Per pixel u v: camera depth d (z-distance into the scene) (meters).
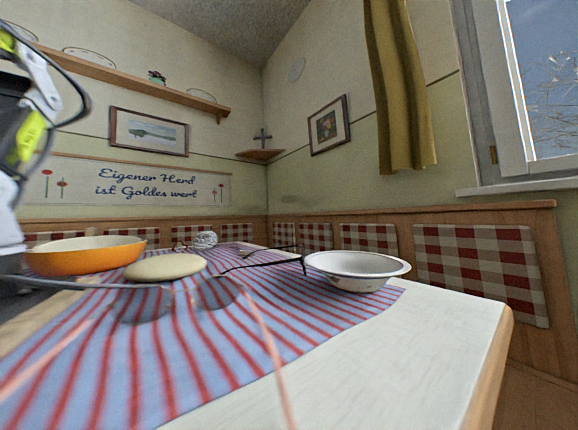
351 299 0.212
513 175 0.475
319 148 0.957
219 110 1.193
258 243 1.275
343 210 0.786
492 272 0.431
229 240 1.138
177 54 1.144
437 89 0.569
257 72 1.487
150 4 1.044
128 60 0.994
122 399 0.100
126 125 0.945
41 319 0.171
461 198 0.521
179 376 0.114
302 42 1.101
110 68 0.870
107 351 0.138
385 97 0.651
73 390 0.106
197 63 1.211
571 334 0.360
